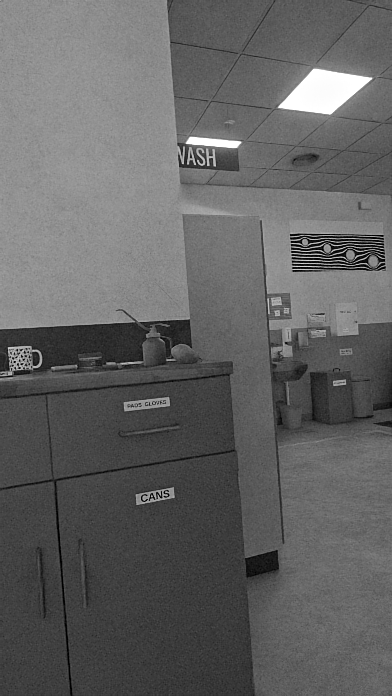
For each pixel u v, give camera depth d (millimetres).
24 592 1089
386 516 2711
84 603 1098
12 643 1079
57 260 1742
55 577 1114
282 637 1686
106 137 1813
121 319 1825
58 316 1741
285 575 2123
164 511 1212
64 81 1759
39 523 1103
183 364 1270
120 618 1168
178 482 1226
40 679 1100
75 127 1771
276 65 3187
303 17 2725
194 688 1235
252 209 5699
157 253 1880
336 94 3622
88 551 1142
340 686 1432
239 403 2122
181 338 1912
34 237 1714
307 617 1795
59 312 1743
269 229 5779
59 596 1117
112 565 1163
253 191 5706
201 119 3878
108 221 1812
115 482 1168
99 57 1807
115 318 1817
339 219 6154
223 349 2097
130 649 1176
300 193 5945
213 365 1255
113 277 1816
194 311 2050
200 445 1249
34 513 1099
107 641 1156
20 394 1082
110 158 1817
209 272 2077
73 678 1126
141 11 1868
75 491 1133
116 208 1823
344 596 1919
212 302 2080
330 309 6044
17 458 1087
